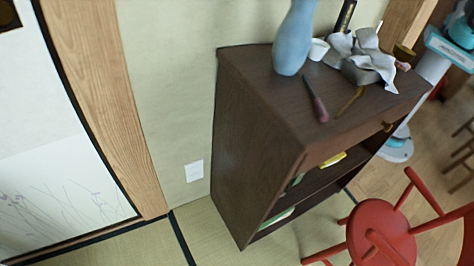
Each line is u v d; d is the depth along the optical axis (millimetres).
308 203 962
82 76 337
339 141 382
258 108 389
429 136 1578
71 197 555
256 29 478
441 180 1240
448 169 1239
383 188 1137
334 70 464
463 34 678
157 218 873
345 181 1007
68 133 417
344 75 450
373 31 523
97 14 281
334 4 526
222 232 878
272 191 434
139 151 553
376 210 669
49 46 281
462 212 474
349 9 459
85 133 444
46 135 386
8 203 426
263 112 379
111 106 416
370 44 532
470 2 610
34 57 277
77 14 262
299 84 395
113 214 734
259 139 420
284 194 643
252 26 466
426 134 1589
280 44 363
